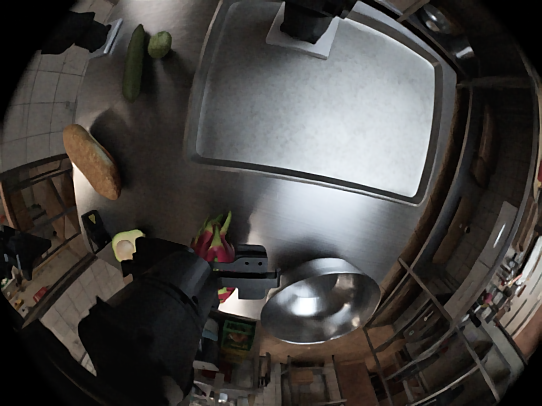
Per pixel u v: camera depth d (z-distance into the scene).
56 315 0.376
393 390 2.316
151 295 0.062
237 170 0.217
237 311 0.348
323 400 1.622
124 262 0.132
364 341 2.086
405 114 0.204
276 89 0.195
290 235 0.276
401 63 0.169
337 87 0.194
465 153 0.812
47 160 0.370
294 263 0.298
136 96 0.163
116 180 0.202
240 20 0.147
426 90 0.183
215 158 0.226
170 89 0.185
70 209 0.717
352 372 2.183
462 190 0.928
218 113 0.204
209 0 0.122
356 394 1.707
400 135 0.217
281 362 2.226
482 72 0.472
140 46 0.127
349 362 2.407
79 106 0.156
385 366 3.133
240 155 0.227
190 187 0.243
